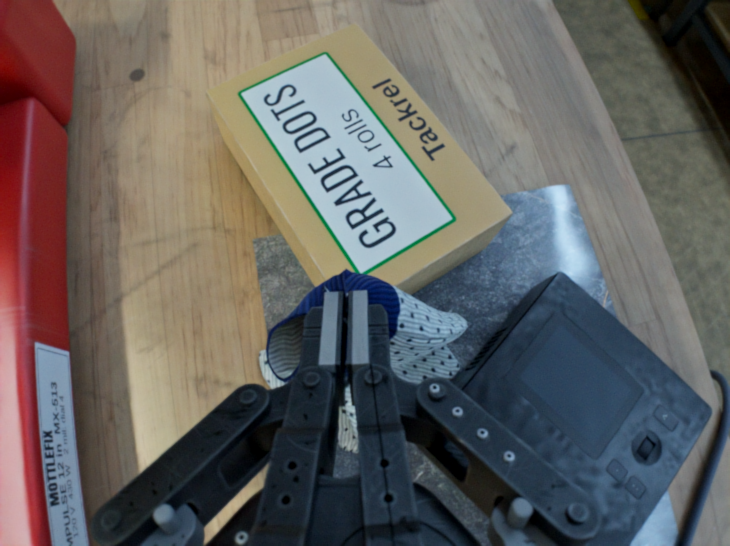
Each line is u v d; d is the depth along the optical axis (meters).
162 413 0.247
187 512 0.115
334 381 0.144
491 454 0.116
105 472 0.236
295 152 0.240
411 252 0.226
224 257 0.275
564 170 0.303
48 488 0.193
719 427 0.256
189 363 0.256
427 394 0.132
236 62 0.318
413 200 0.234
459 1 0.345
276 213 0.250
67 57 0.287
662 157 1.378
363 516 0.106
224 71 0.315
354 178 0.237
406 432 0.138
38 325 0.217
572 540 0.098
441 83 0.320
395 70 0.259
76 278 0.267
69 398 0.231
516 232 0.287
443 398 0.130
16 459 0.188
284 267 0.274
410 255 0.225
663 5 1.490
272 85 0.253
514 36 0.337
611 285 0.281
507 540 0.105
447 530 0.102
